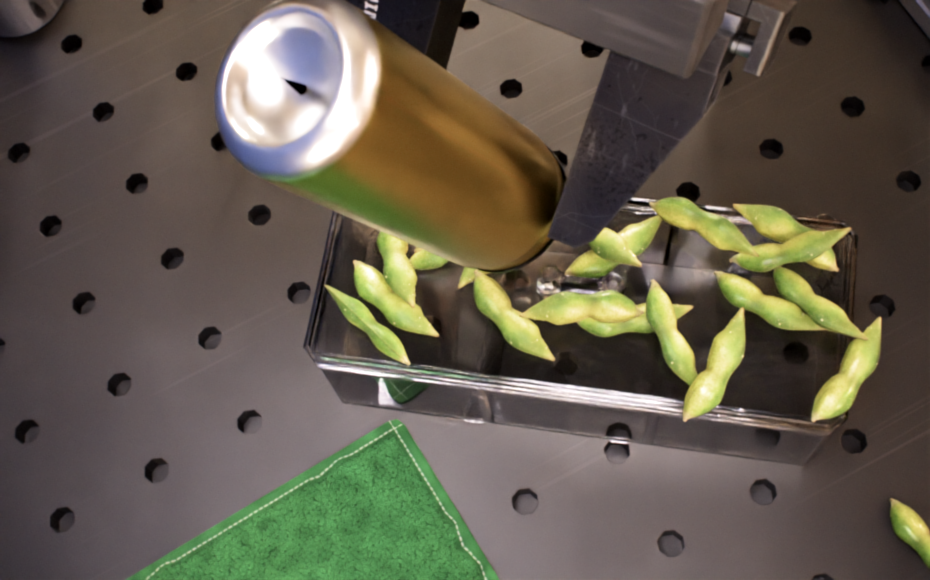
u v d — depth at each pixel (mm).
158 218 670
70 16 721
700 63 372
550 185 417
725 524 592
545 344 548
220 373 636
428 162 351
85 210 675
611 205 403
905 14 685
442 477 609
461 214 380
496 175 383
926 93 667
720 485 598
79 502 616
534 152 409
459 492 605
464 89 374
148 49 709
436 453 613
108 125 693
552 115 677
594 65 687
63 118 696
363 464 609
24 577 604
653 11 311
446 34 419
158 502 613
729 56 384
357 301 554
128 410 632
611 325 545
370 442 613
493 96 684
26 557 608
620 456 619
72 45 725
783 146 661
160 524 609
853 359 529
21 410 635
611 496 600
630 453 607
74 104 699
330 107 319
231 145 333
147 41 711
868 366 528
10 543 611
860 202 647
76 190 679
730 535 590
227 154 681
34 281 661
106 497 616
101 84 703
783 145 661
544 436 613
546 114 677
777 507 593
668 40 315
